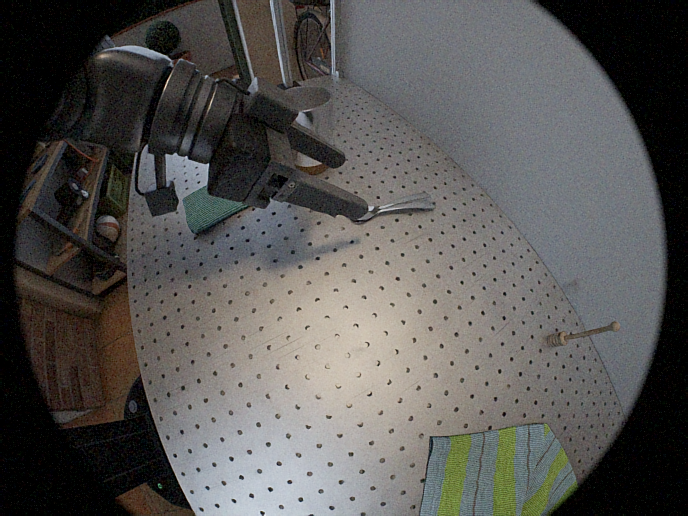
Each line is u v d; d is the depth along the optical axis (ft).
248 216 1.044
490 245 0.988
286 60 1.368
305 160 1.050
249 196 0.490
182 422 0.652
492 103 0.811
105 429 1.245
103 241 3.104
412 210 1.063
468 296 0.881
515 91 0.677
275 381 0.744
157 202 0.489
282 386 0.737
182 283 0.895
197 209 1.060
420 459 0.621
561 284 0.879
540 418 0.643
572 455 0.540
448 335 0.815
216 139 0.402
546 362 0.743
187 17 5.072
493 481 0.545
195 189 1.133
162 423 0.640
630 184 0.424
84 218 2.452
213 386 0.723
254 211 1.056
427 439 0.653
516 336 0.801
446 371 0.757
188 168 1.215
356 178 1.148
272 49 4.071
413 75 1.119
